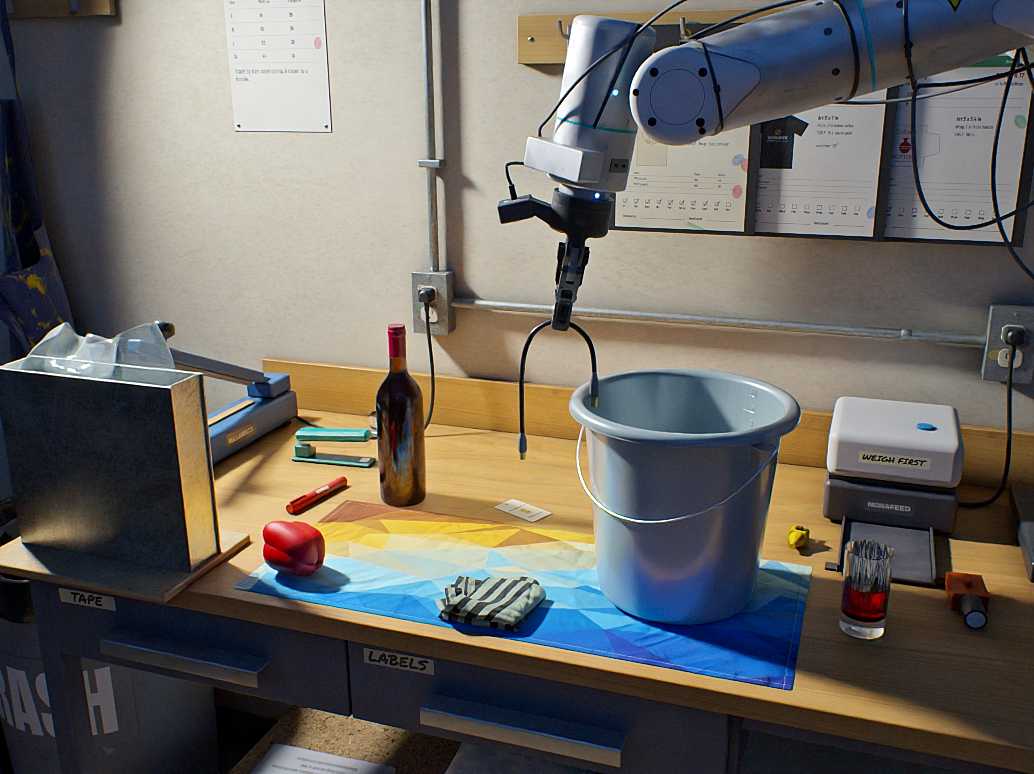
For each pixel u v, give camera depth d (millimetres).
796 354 1766
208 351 2190
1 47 2147
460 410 2002
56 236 2240
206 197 2081
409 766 2110
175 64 2017
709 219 1686
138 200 2139
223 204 2072
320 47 1901
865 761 1941
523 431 1353
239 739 2485
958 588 1324
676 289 1805
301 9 1892
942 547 1492
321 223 2008
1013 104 1506
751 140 1629
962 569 1427
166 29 2002
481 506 1646
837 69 1015
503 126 1827
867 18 997
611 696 1227
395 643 1292
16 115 2153
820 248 1702
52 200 2216
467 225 1904
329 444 1826
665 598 1264
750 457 1204
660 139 1058
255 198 2042
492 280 1919
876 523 1549
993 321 1603
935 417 1587
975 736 1071
